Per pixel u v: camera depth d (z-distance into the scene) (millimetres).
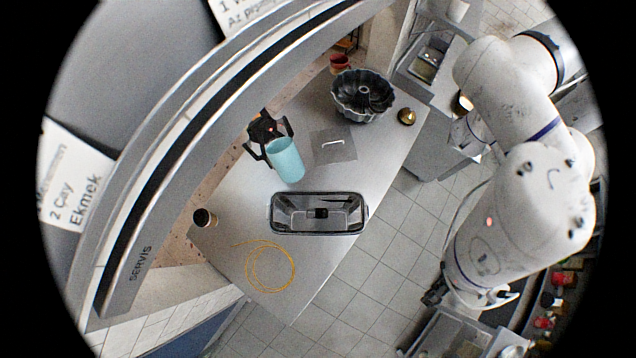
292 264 662
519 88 138
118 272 141
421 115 832
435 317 1233
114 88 78
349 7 254
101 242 94
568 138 110
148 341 257
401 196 1726
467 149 730
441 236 1617
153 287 311
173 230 1632
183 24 95
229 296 713
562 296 1085
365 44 2179
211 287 517
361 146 786
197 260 1560
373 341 1362
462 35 524
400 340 1351
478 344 789
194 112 170
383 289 1504
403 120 794
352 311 1454
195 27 105
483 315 1346
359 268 1561
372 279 1532
